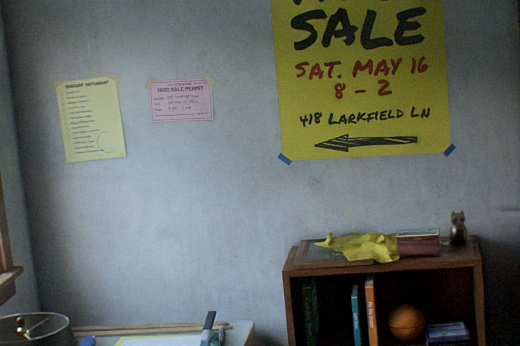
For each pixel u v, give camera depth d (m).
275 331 4.031
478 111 3.798
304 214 3.939
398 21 3.774
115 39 3.909
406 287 3.921
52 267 4.094
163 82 3.914
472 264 3.567
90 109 3.966
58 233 4.066
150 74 3.916
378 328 3.842
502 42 3.745
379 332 3.901
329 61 3.829
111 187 4.009
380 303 3.943
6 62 3.952
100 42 3.917
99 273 4.075
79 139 3.990
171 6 3.863
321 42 3.820
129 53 3.912
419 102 3.816
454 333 3.735
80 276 4.086
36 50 3.952
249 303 4.024
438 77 3.792
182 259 4.025
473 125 3.808
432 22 3.761
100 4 3.893
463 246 3.725
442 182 3.858
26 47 3.954
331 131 3.872
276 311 4.017
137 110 3.946
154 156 3.968
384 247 3.681
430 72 3.793
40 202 4.053
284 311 4.013
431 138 3.834
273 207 3.948
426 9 3.756
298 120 3.880
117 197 4.013
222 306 4.039
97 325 4.113
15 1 3.929
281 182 3.928
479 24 3.744
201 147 3.941
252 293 4.016
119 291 4.078
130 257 4.048
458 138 3.823
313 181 3.913
